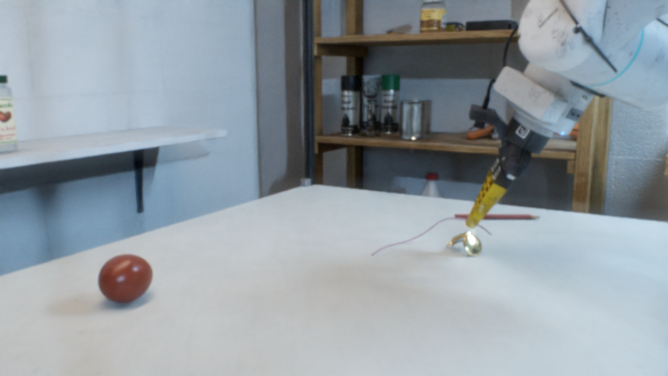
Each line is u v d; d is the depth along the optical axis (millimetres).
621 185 1844
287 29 2219
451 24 1934
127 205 1669
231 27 1960
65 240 1515
